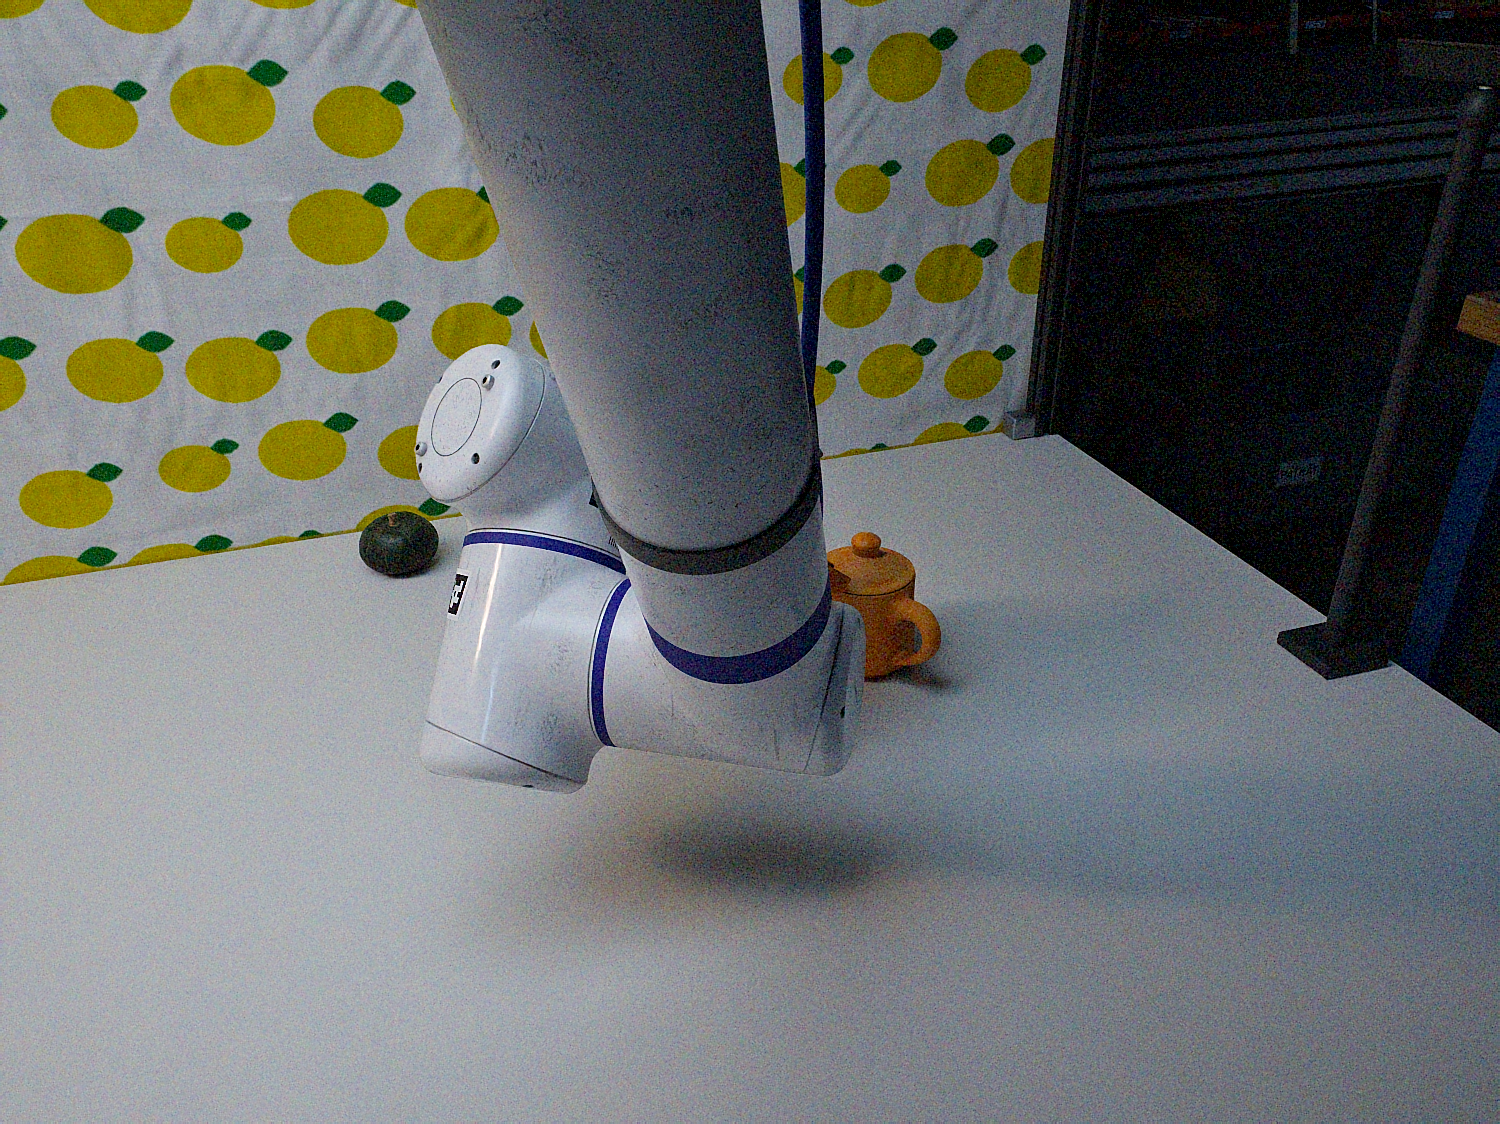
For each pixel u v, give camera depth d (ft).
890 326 4.314
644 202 1.156
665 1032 2.222
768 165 1.245
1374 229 9.892
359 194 3.546
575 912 2.488
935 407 4.537
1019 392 4.629
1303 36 37.451
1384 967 2.337
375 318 3.724
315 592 3.675
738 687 1.941
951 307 4.359
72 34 3.158
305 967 2.377
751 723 2.046
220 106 3.333
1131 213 6.861
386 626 3.493
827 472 4.387
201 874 2.612
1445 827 2.680
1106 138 8.664
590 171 1.123
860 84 3.873
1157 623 3.437
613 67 1.040
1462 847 2.624
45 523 3.699
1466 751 2.912
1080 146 4.144
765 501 1.587
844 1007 2.264
